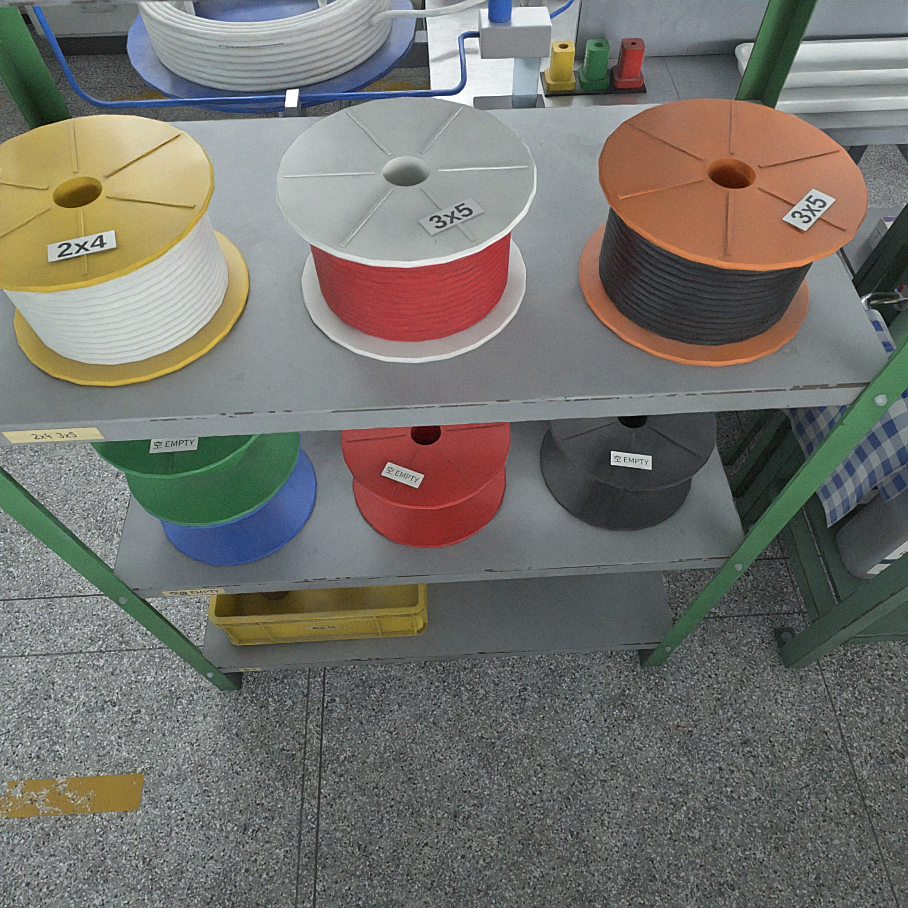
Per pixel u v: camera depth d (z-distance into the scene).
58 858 1.209
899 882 1.182
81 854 1.212
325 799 1.255
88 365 0.624
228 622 1.152
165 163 0.595
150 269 0.562
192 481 0.859
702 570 1.482
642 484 0.861
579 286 0.681
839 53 1.051
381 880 1.189
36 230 0.551
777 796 1.253
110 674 1.375
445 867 1.198
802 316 0.650
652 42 1.056
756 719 1.322
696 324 0.609
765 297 0.586
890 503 1.129
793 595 1.451
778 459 1.355
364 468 0.876
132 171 0.590
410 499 0.852
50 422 0.600
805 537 1.316
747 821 1.232
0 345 0.646
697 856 1.204
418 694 1.351
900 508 1.106
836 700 1.340
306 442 1.040
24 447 1.657
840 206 0.560
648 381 0.619
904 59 1.059
